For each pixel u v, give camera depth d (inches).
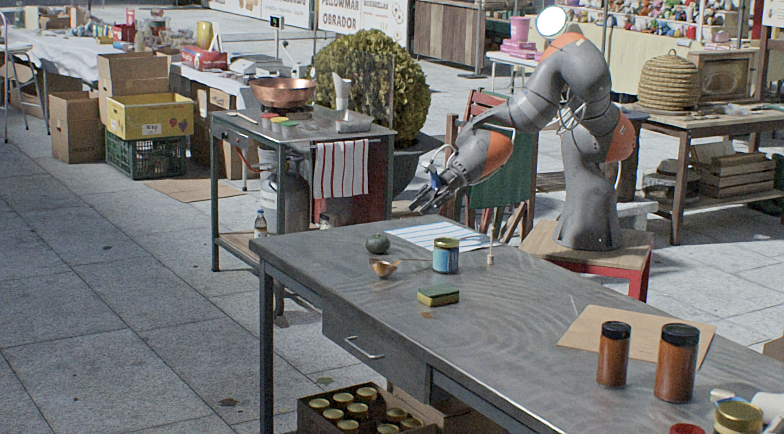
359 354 112.36
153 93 310.77
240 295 212.01
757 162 270.92
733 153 281.90
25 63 402.62
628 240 147.25
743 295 220.17
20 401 162.79
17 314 197.86
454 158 131.31
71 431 154.12
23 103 357.40
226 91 286.04
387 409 138.56
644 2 413.45
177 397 166.56
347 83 209.97
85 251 235.90
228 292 213.44
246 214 268.81
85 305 203.73
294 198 217.38
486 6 507.69
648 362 98.53
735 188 268.14
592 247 141.79
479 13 505.18
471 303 112.61
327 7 631.90
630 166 247.53
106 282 216.81
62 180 296.66
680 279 229.25
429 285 117.75
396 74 256.93
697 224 272.22
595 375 95.43
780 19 280.52
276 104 211.12
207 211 270.41
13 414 158.45
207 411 162.25
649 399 90.77
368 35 263.09
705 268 237.12
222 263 230.90
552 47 129.04
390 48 261.72
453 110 422.50
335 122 198.95
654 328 106.38
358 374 177.24
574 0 446.83
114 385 169.88
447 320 107.66
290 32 645.60
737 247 253.56
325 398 137.61
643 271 152.14
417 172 318.45
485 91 232.31
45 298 206.58
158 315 200.16
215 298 209.91
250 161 303.94
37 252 234.03
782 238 262.00
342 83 209.62
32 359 178.37
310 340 190.75
